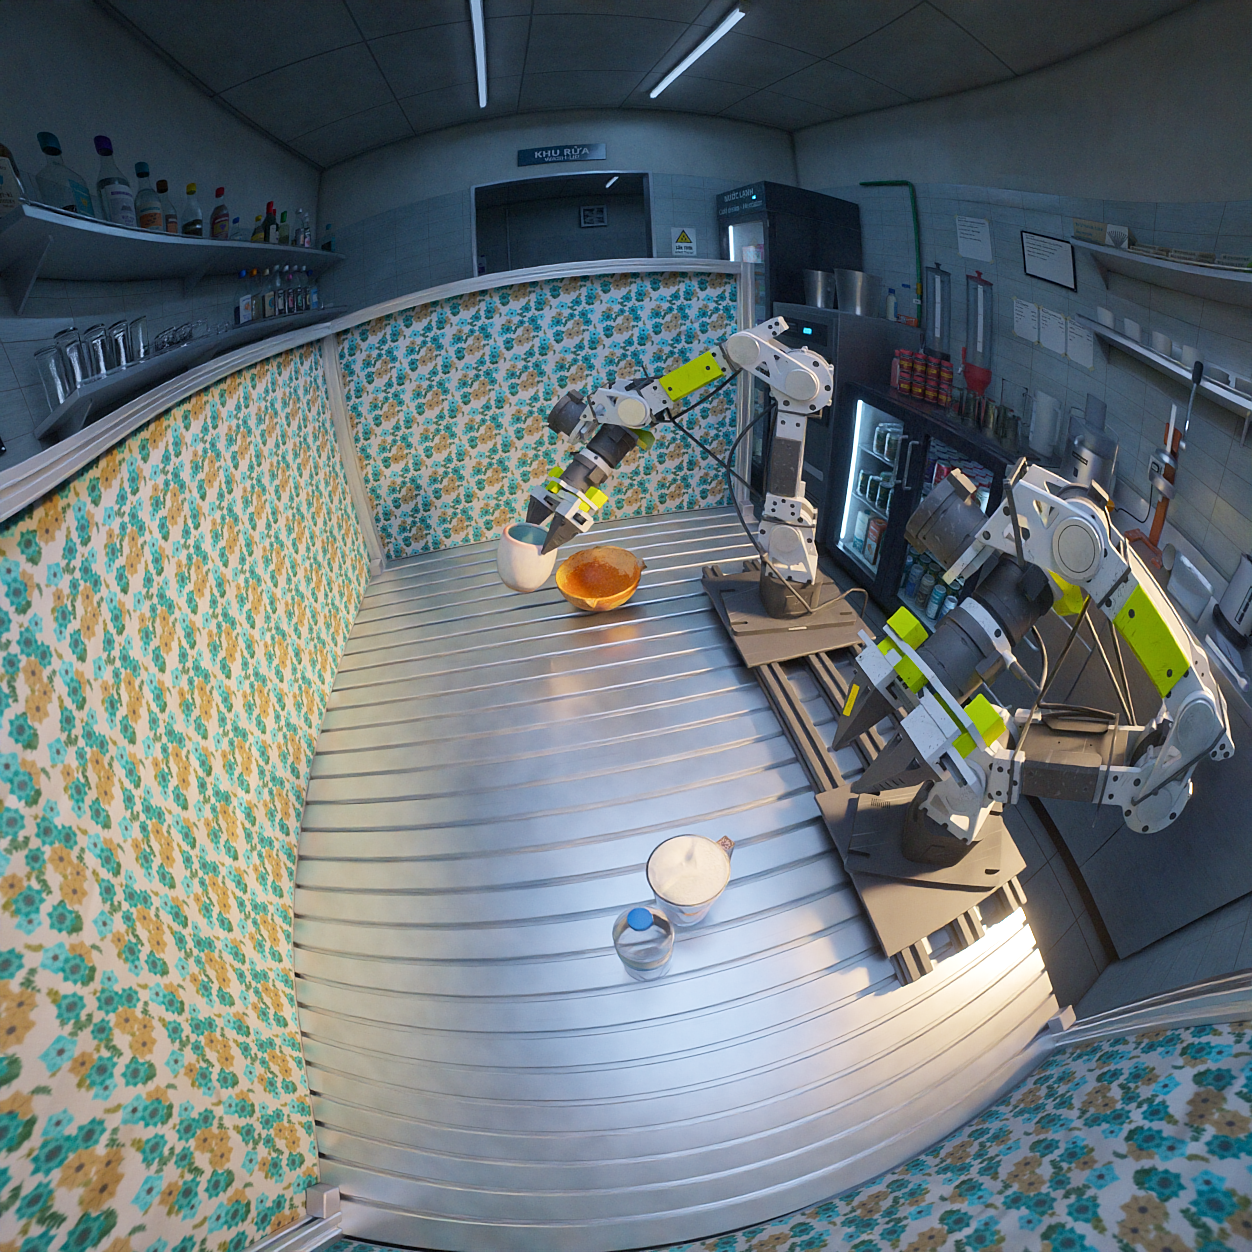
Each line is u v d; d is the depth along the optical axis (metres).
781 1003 0.363
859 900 0.448
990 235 1.005
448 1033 0.335
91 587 0.170
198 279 0.583
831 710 0.670
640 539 1.075
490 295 0.775
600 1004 0.377
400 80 0.587
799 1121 0.233
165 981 0.114
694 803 0.576
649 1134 0.236
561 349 0.884
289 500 0.638
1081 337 0.858
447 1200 0.117
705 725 0.687
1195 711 0.127
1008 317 1.199
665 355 0.935
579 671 0.769
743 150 1.806
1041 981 0.265
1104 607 0.208
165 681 0.293
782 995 0.371
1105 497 0.201
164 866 0.199
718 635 0.818
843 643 0.733
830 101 1.030
